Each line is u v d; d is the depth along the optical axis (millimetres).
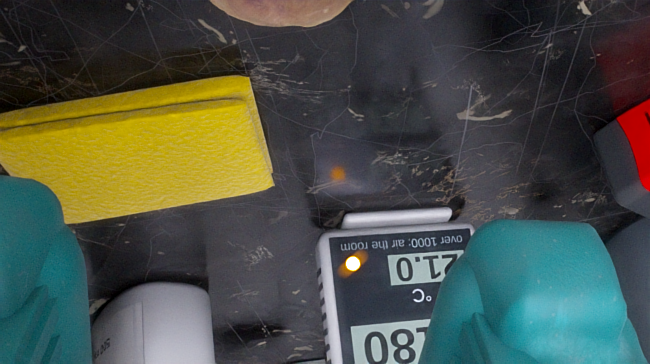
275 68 308
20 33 270
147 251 421
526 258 82
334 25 292
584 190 444
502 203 441
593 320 82
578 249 84
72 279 80
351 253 415
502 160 400
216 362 591
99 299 462
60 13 265
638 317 465
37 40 274
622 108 376
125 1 265
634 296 471
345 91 328
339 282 409
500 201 439
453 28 305
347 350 401
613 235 500
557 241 85
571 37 322
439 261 424
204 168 331
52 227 78
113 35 278
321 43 300
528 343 81
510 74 337
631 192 368
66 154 307
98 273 433
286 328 554
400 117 351
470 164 398
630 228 486
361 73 320
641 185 364
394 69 321
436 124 361
